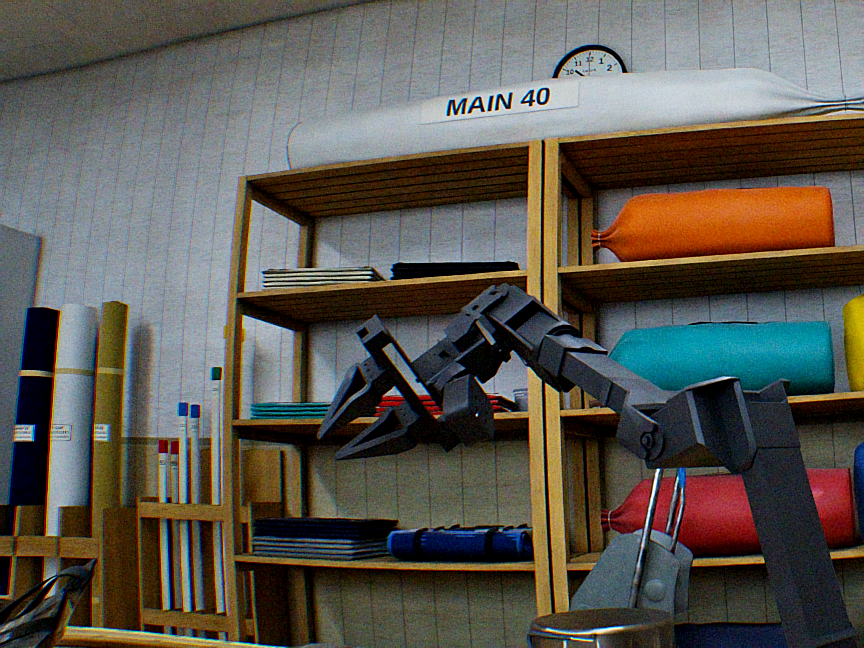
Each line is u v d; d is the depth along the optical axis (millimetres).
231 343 2688
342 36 3497
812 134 2913
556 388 783
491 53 3448
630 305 3200
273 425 2647
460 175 3012
